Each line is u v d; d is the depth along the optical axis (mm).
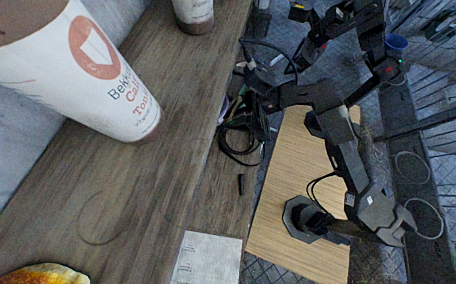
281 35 2244
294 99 249
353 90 1905
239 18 299
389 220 283
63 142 196
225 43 272
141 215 168
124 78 122
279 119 1720
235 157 660
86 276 145
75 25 81
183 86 235
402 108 1446
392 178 1259
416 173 1223
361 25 283
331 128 232
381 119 1760
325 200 702
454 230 1351
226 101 618
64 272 139
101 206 170
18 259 151
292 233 642
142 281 147
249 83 209
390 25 1786
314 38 343
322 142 809
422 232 1105
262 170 1503
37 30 69
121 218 167
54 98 95
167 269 151
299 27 2324
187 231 549
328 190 719
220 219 570
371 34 291
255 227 654
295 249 629
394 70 421
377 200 301
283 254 621
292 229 647
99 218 166
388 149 1485
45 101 97
